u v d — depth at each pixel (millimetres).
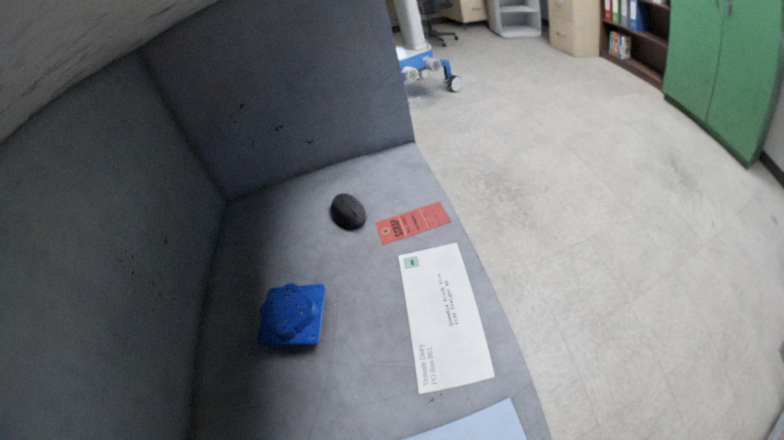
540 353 732
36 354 192
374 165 736
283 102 657
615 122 1285
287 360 450
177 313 489
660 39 1178
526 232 1039
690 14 648
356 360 421
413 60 1778
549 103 1580
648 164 1008
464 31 3077
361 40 579
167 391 386
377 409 361
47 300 234
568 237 955
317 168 791
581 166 1159
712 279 533
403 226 575
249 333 504
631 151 1103
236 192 808
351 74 631
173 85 580
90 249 330
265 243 655
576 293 806
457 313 424
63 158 301
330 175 759
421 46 1784
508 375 335
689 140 972
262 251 640
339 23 549
